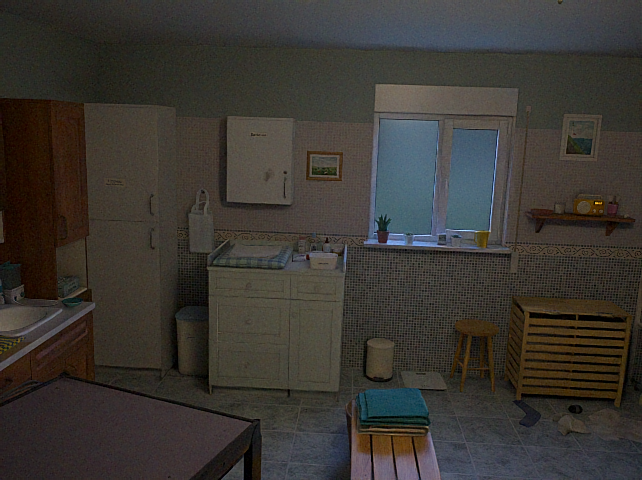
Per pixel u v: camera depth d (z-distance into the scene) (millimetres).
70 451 1350
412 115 4275
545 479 3160
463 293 4410
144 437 1422
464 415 3850
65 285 3305
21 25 3290
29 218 3087
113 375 4277
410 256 4382
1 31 3110
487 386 4309
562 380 4053
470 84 4137
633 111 4106
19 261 3135
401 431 2644
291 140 4097
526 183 4233
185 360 4291
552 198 4241
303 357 3918
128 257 4083
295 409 3853
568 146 4159
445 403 4013
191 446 1390
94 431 1441
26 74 3361
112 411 1545
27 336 2597
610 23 2910
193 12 2997
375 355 4287
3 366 2319
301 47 4133
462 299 4419
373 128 4308
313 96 4216
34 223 3091
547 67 4086
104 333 4199
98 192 4010
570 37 3350
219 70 4222
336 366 3908
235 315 3892
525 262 4339
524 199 4254
